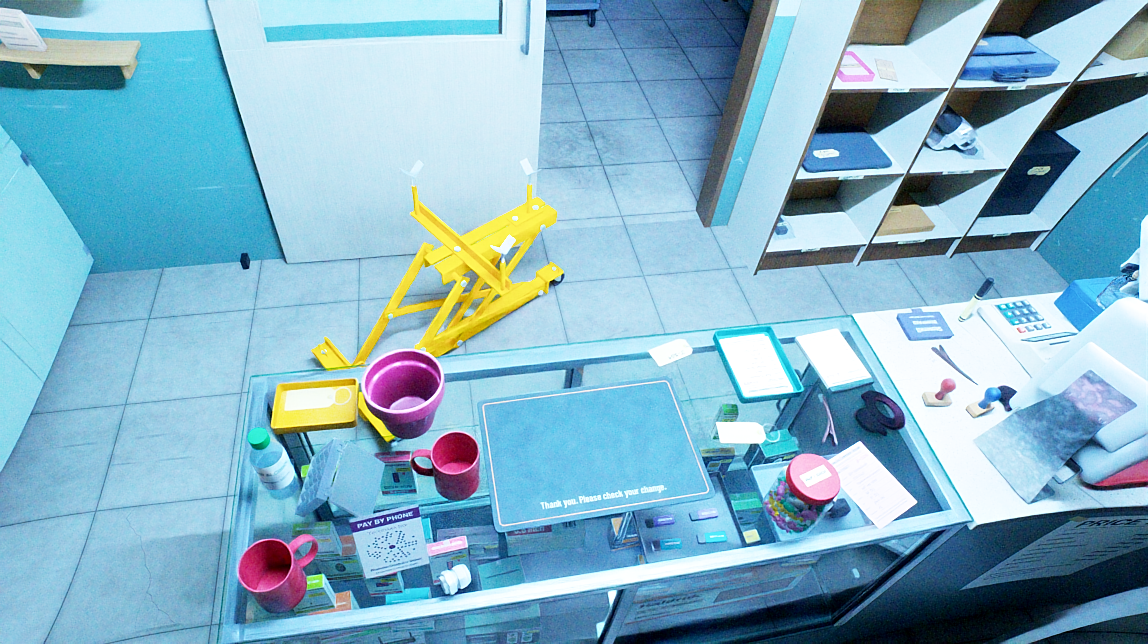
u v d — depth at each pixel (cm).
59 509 201.6
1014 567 153.8
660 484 119.7
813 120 234.7
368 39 214.2
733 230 306.1
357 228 269.2
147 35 203.0
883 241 291.2
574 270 286.6
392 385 124.3
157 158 234.7
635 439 125.5
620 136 357.2
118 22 198.9
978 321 152.8
